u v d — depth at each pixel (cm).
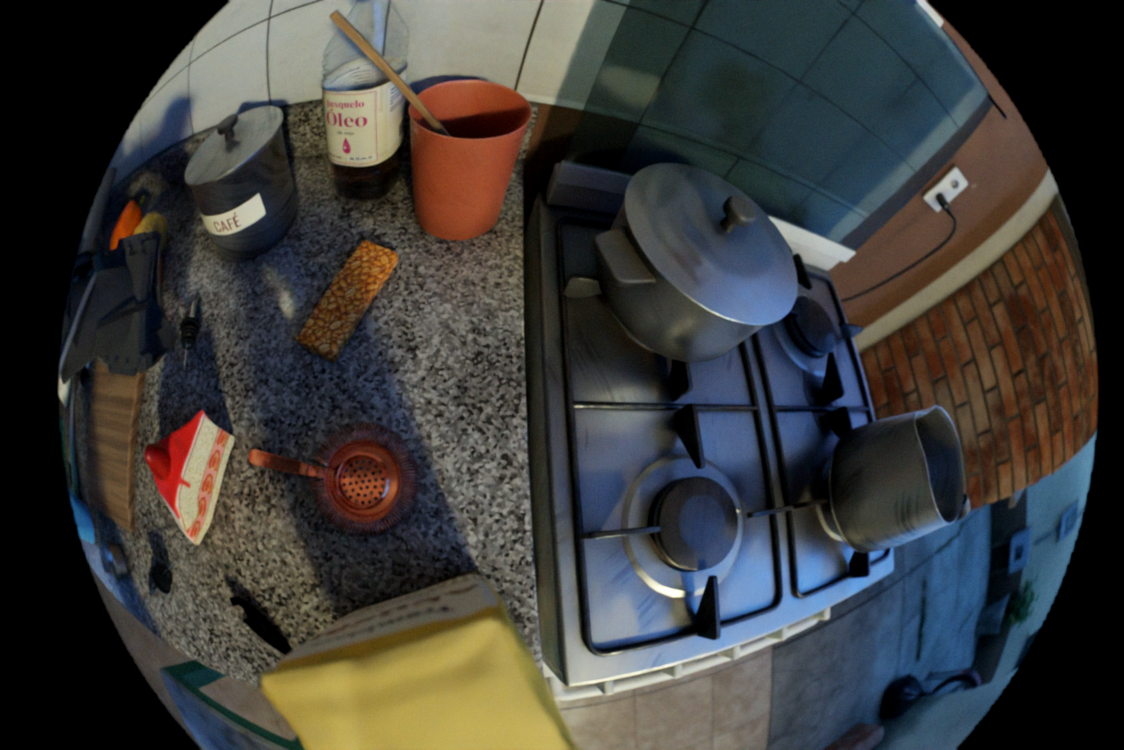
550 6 26.8
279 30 18.5
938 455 36.5
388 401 31.9
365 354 32.5
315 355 31.0
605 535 32.1
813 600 39.5
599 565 34.8
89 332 7.1
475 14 26.5
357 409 30.8
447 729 9.8
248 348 29.0
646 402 41.8
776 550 39.8
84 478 12.8
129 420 19.9
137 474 19.9
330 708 8.7
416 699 9.9
